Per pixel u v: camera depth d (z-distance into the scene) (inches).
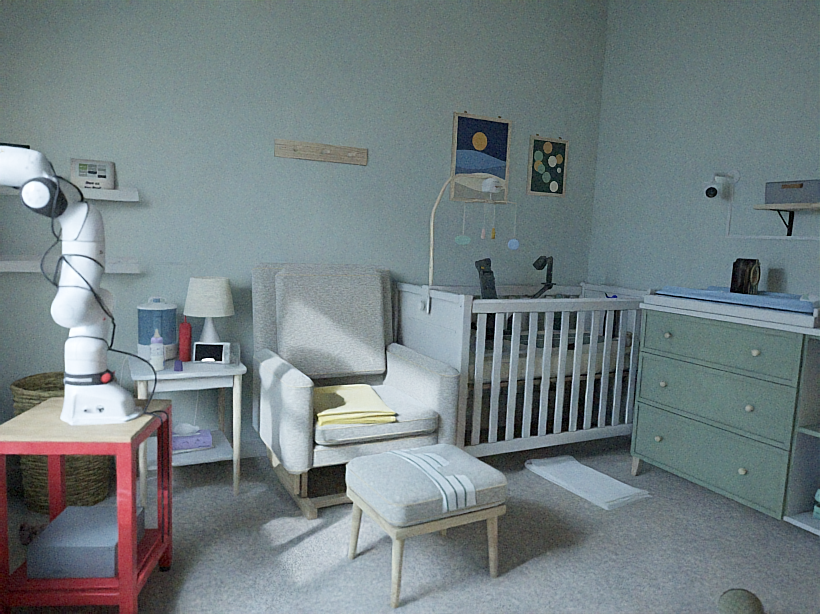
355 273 121.78
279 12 117.50
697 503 112.06
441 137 136.64
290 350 114.43
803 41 111.24
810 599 82.54
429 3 131.32
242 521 97.63
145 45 107.89
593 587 83.18
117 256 110.06
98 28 104.36
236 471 106.09
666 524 103.03
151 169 110.80
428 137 135.18
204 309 108.68
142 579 71.67
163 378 97.72
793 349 94.50
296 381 93.28
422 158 135.16
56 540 70.45
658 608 78.99
